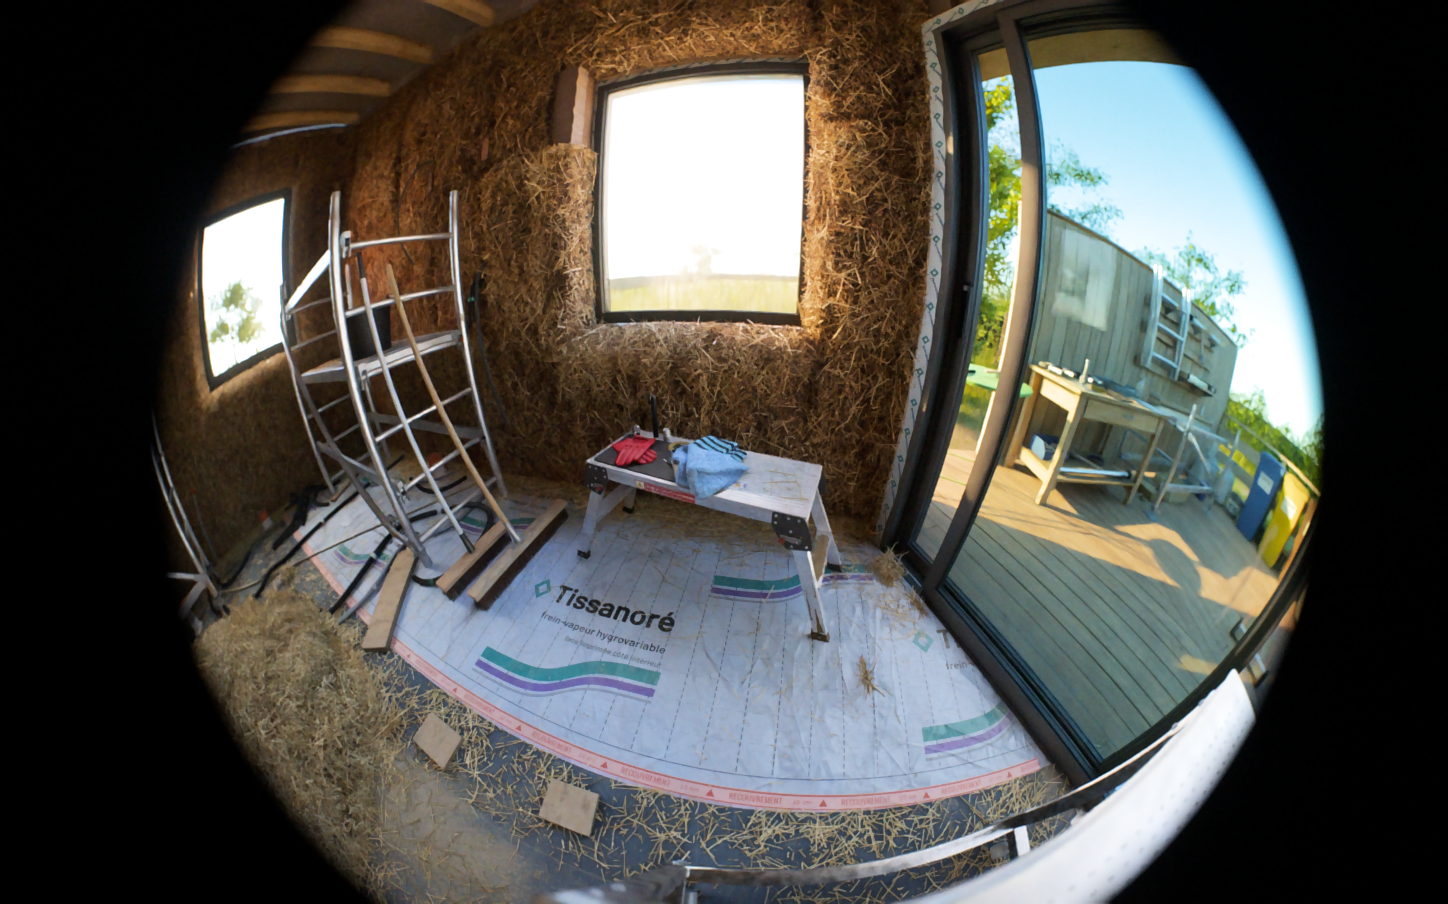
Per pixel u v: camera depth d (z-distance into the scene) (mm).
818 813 532
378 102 665
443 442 1892
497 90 859
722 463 1071
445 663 780
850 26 636
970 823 395
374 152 920
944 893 70
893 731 730
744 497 992
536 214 1127
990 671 819
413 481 1097
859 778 613
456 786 420
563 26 678
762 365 1332
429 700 632
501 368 1545
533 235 1172
